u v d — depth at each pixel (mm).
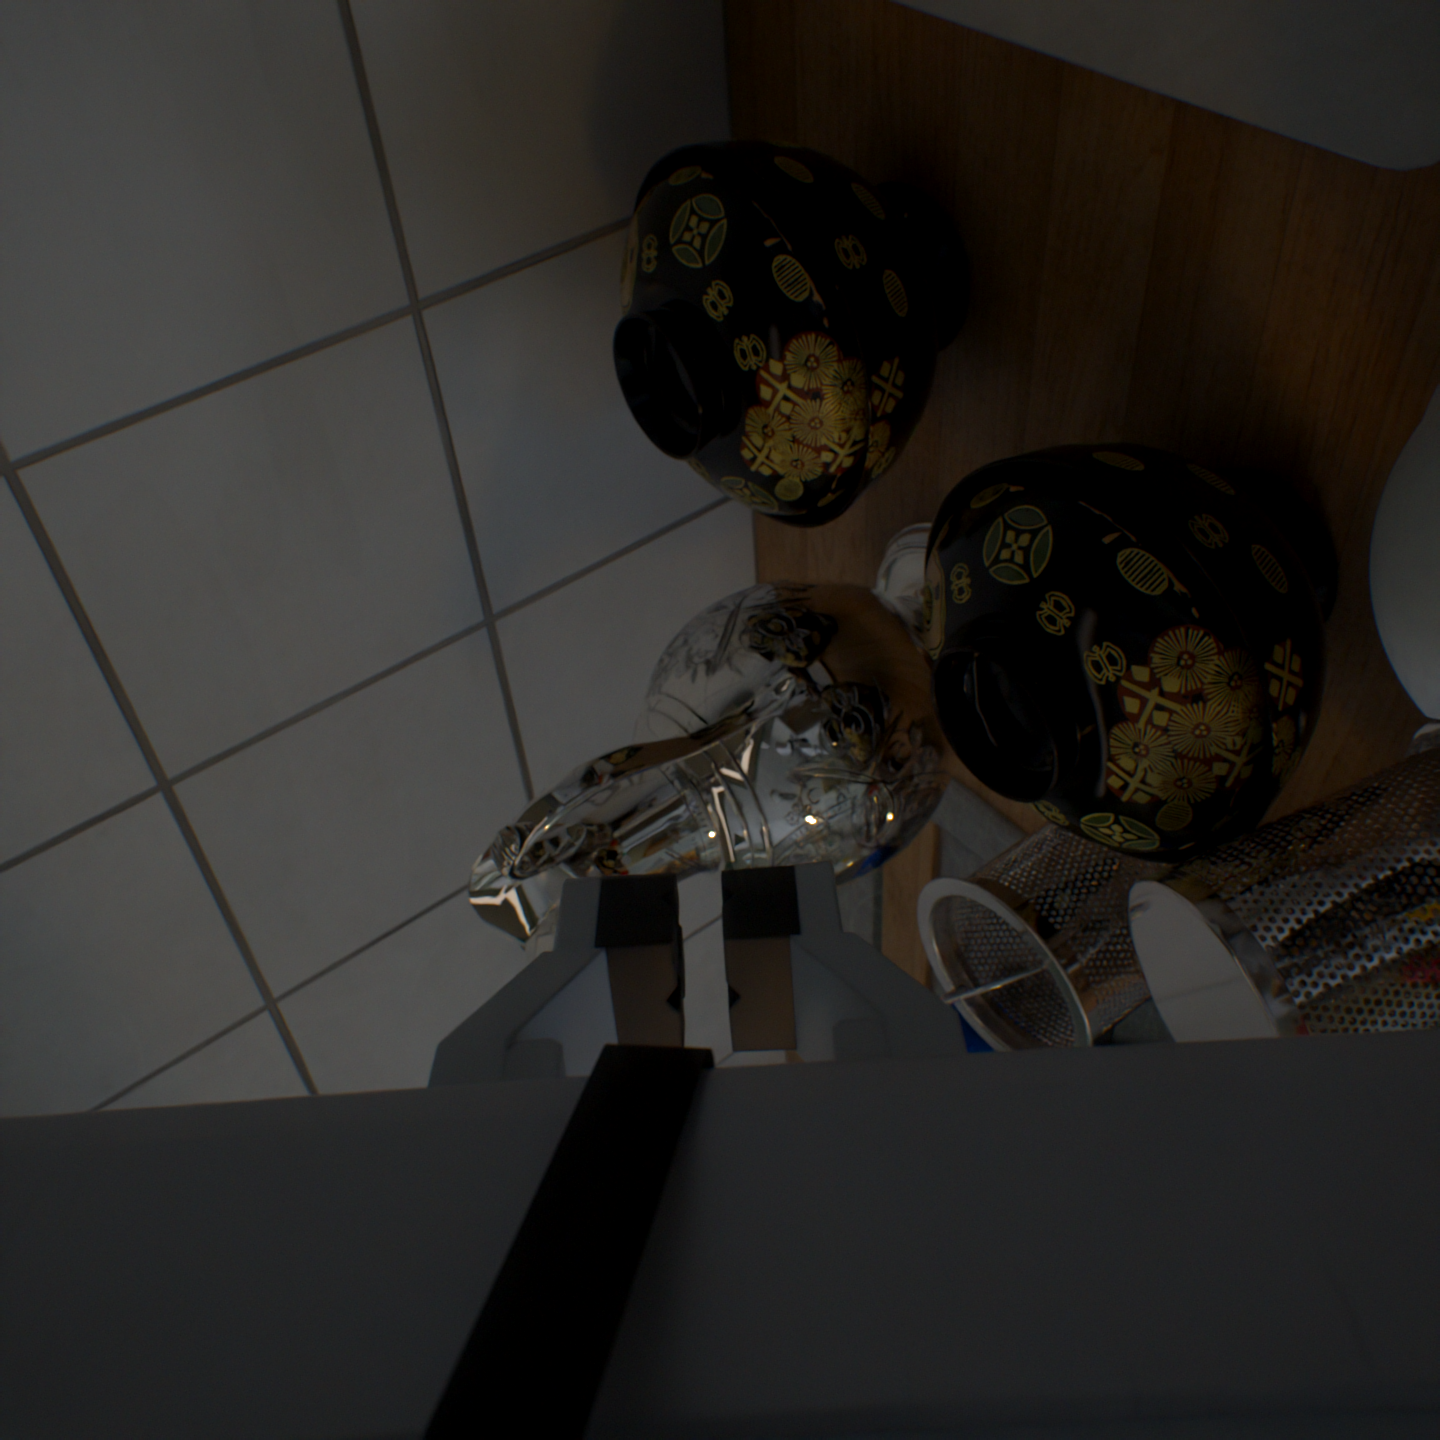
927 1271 118
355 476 553
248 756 593
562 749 712
